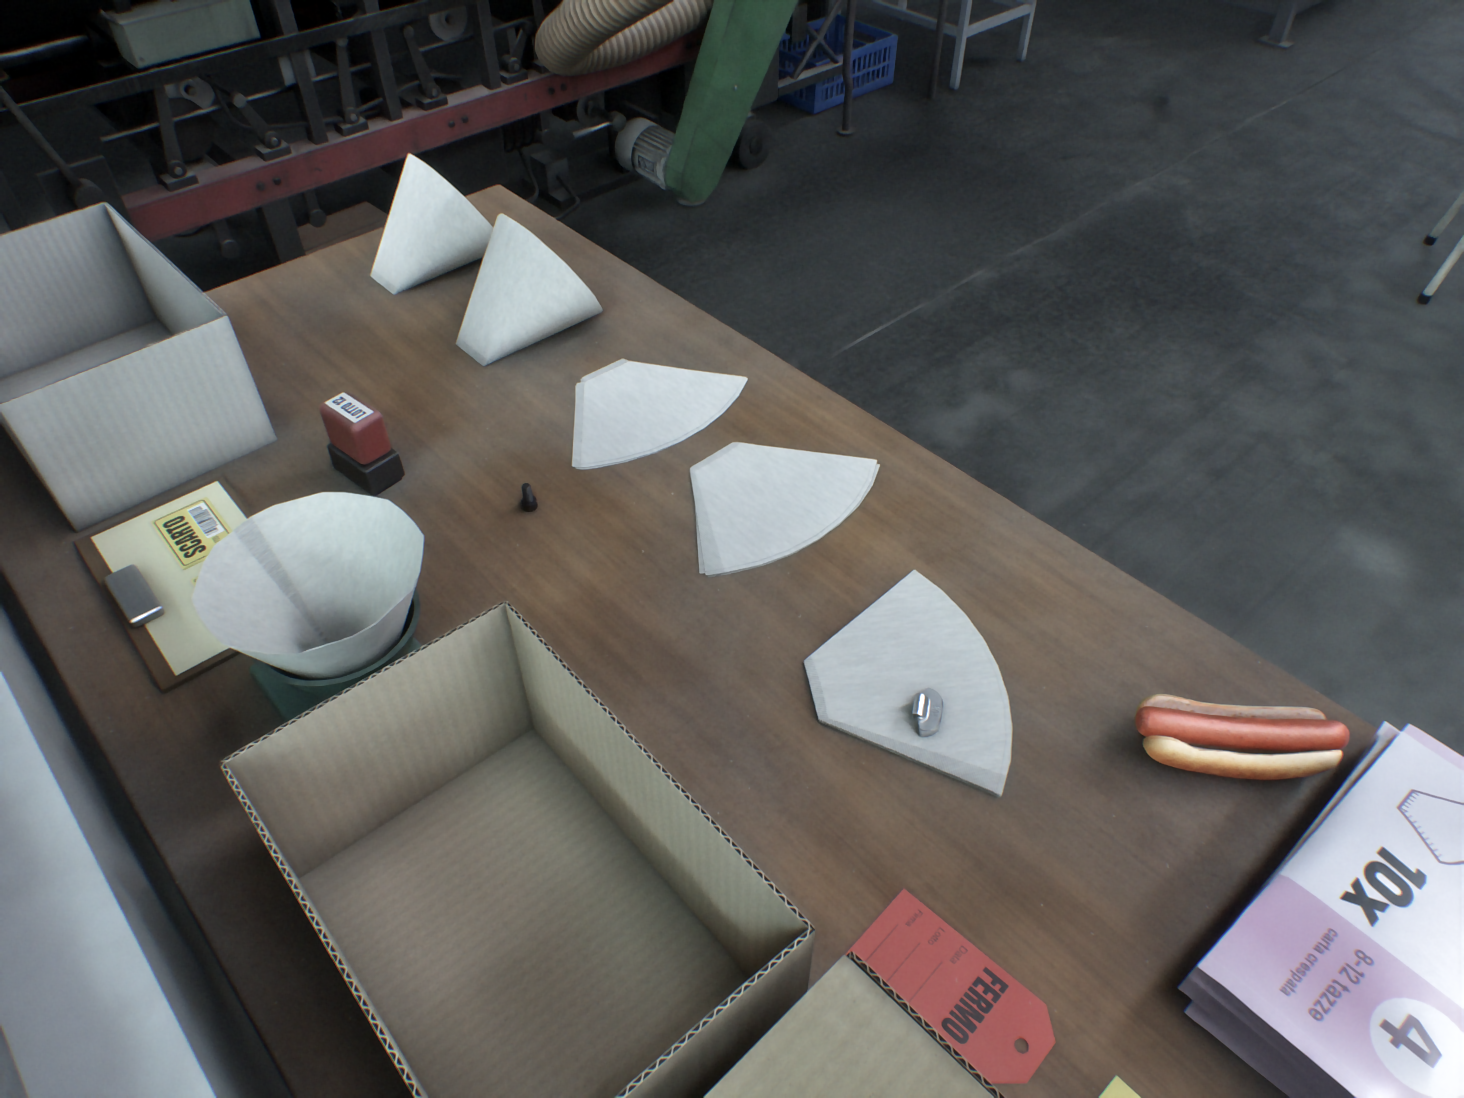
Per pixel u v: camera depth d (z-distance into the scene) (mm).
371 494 844
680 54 2717
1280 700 703
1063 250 2857
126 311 1006
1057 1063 539
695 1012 555
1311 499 2139
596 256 1122
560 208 3025
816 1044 423
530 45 3344
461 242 1054
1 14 2430
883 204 3048
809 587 777
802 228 2947
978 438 2281
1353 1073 494
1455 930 543
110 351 992
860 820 639
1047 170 3201
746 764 668
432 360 986
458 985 565
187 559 792
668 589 776
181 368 807
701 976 568
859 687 706
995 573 787
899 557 799
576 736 609
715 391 948
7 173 3204
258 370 975
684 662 727
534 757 668
